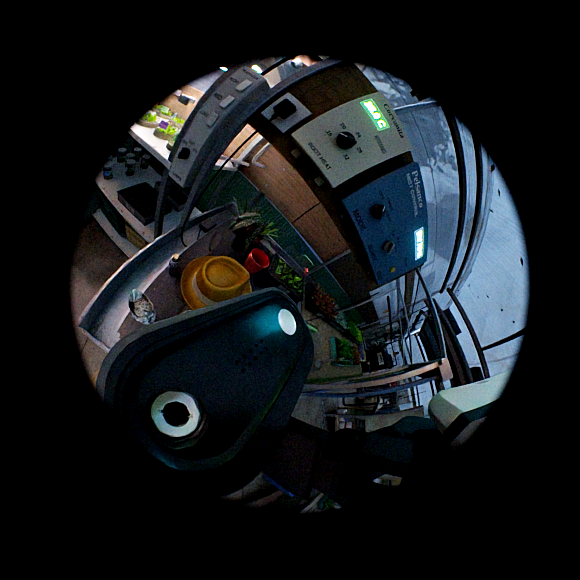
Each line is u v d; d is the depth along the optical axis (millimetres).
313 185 233
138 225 220
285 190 555
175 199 385
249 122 105
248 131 279
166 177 136
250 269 524
